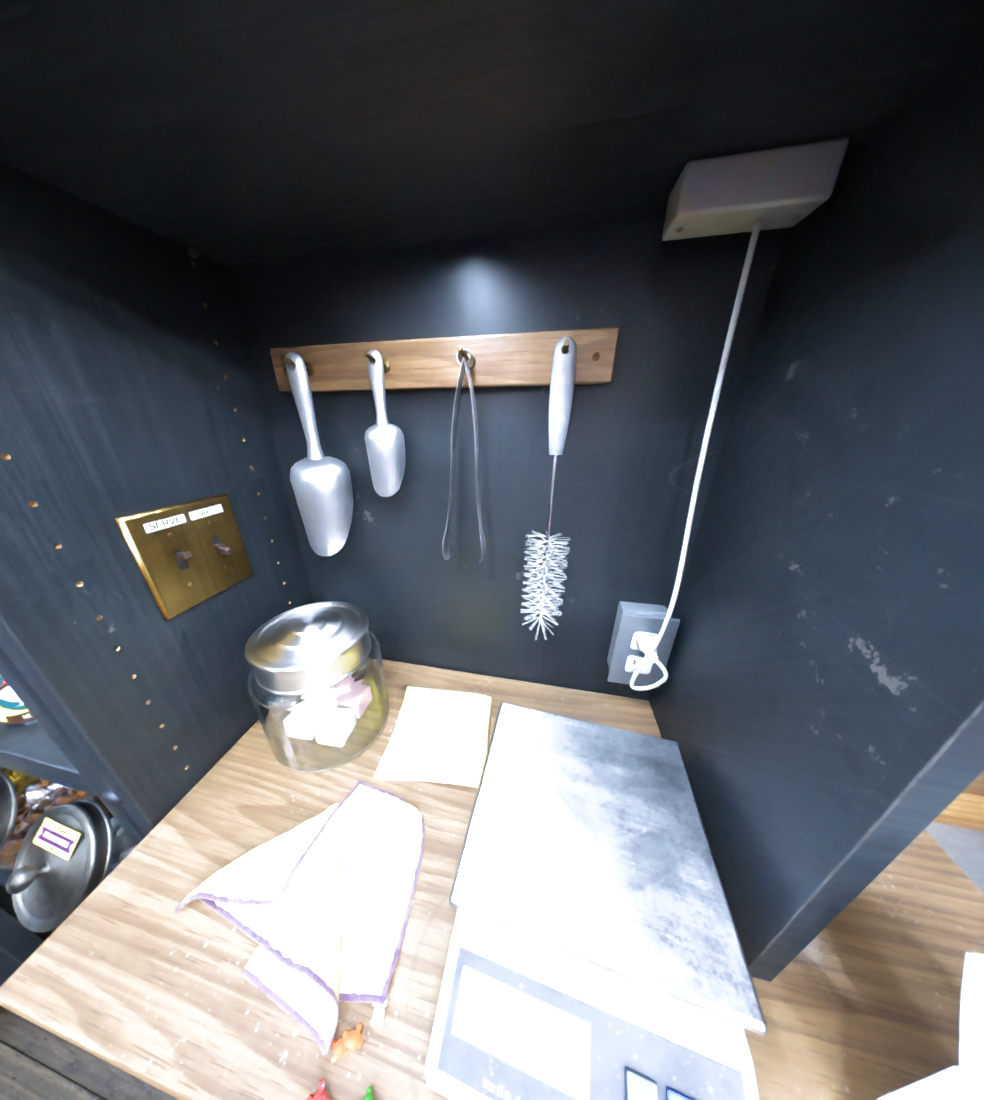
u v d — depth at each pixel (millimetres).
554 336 340
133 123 202
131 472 318
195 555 377
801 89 184
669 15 150
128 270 303
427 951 275
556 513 432
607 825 293
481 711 480
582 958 223
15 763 385
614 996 218
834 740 202
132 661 331
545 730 383
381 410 384
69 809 434
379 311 381
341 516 449
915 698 161
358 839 335
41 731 402
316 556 550
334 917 288
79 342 276
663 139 217
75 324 273
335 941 272
